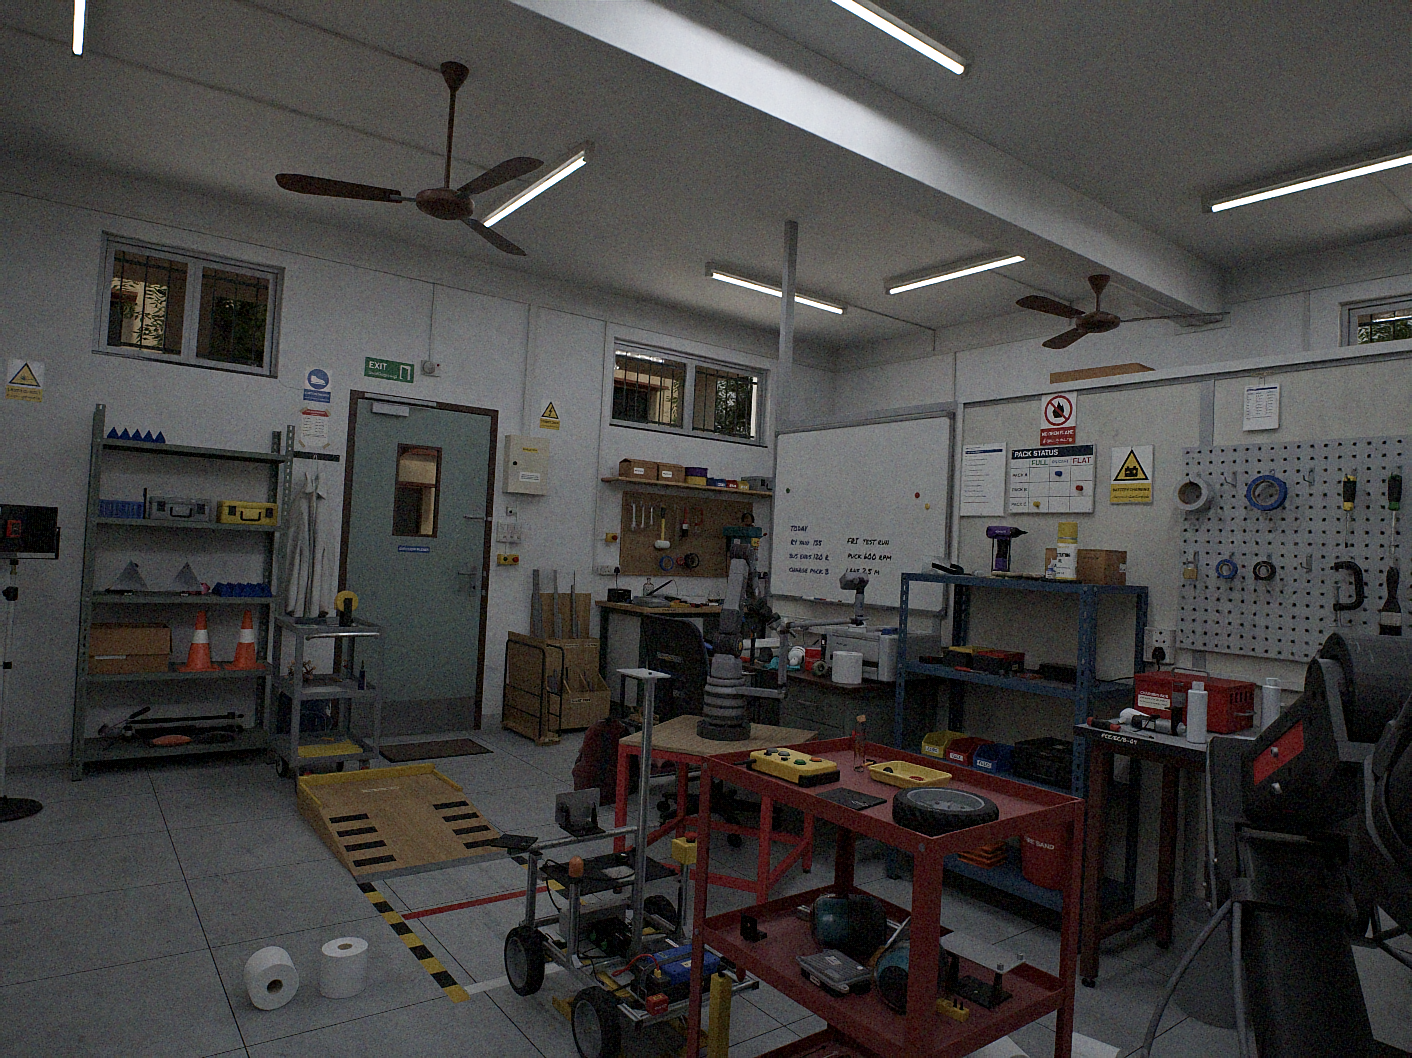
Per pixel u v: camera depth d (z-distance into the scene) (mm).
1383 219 4230
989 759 3275
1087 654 2825
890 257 5234
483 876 3229
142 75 3455
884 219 4645
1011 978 1590
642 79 2794
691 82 2798
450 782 4034
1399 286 4408
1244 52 2940
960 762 3260
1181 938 2455
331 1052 2065
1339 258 4634
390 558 5369
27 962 2375
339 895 2980
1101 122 3486
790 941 1707
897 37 2854
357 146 4052
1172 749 2384
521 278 5878
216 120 3833
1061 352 5945
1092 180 4023
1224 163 3766
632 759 4246
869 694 3478
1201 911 2584
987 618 3595
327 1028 2167
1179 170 3863
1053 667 3119
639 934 2258
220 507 4551
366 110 3696
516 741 5436
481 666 5721
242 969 2431
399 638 5404
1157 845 2986
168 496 4650
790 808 4303
